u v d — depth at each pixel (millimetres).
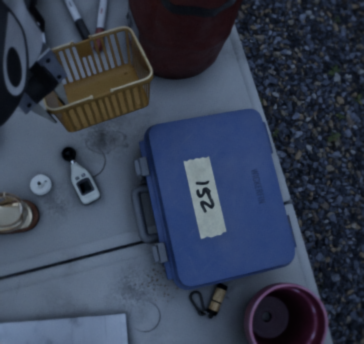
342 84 1793
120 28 710
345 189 1699
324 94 1765
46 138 851
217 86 916
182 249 717
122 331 787
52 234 819
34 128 852
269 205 749
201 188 739
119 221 839
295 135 1722
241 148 762
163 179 735
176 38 722
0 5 329
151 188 760
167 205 728
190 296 825
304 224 1661
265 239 737
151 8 671
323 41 1819
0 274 794
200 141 755
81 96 739
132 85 638
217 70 923
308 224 1660
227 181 748
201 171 745
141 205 796
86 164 852
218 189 743
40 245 813
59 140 854
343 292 1627
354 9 1874
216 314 813
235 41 941
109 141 866
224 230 731
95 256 824
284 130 1720
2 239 806
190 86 908
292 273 862
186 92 905
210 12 638
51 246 815
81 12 910
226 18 705
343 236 1667
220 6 632
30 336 765
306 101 1759
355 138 1756
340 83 1794
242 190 748
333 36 1836
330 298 1618
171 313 820
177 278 718
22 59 358
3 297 787
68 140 856
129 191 852
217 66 924
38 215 811
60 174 842
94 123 703
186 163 744
